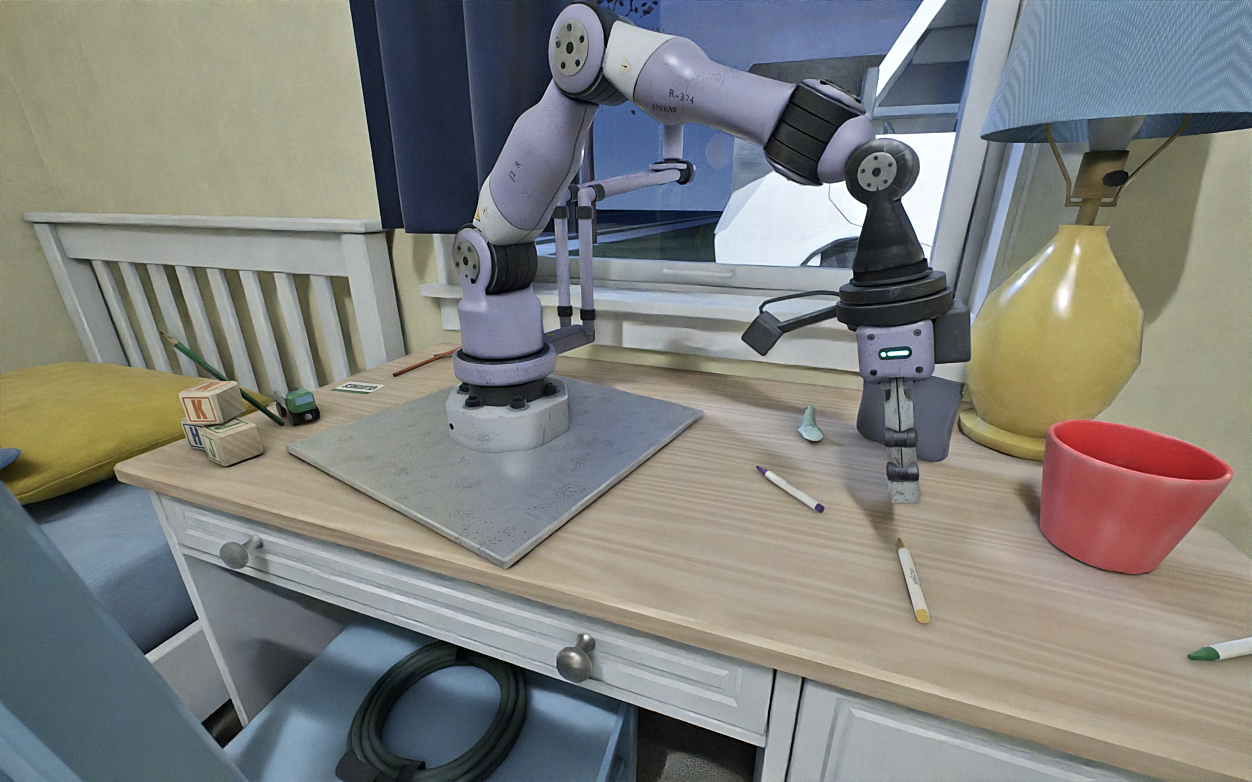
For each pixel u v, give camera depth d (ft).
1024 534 1.462
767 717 1.320
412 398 2.433
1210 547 1.412
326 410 2.289
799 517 1.535
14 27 3.837
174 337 4.192
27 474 2.454
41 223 4.152
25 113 4.131
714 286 2.997
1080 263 1.703
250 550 1.719
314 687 2.052
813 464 1.844
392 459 1.786
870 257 1.019
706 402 2.406
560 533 1.455
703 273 2.904
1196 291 2.076
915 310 0.987
